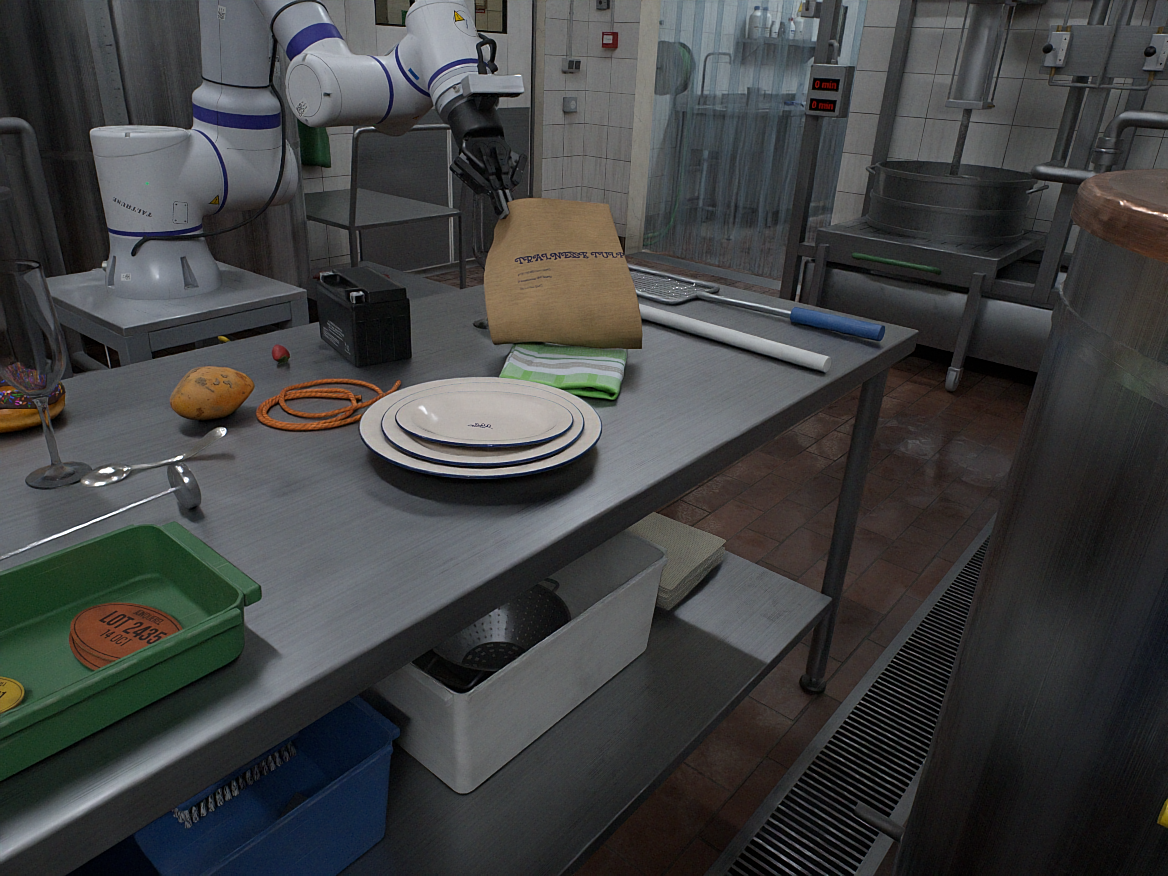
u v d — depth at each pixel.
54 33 2.309
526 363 1.149
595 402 1.078
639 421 1.028
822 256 3.607
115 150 1.404
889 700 1.749
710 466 0.973
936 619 2.017
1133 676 0.687
